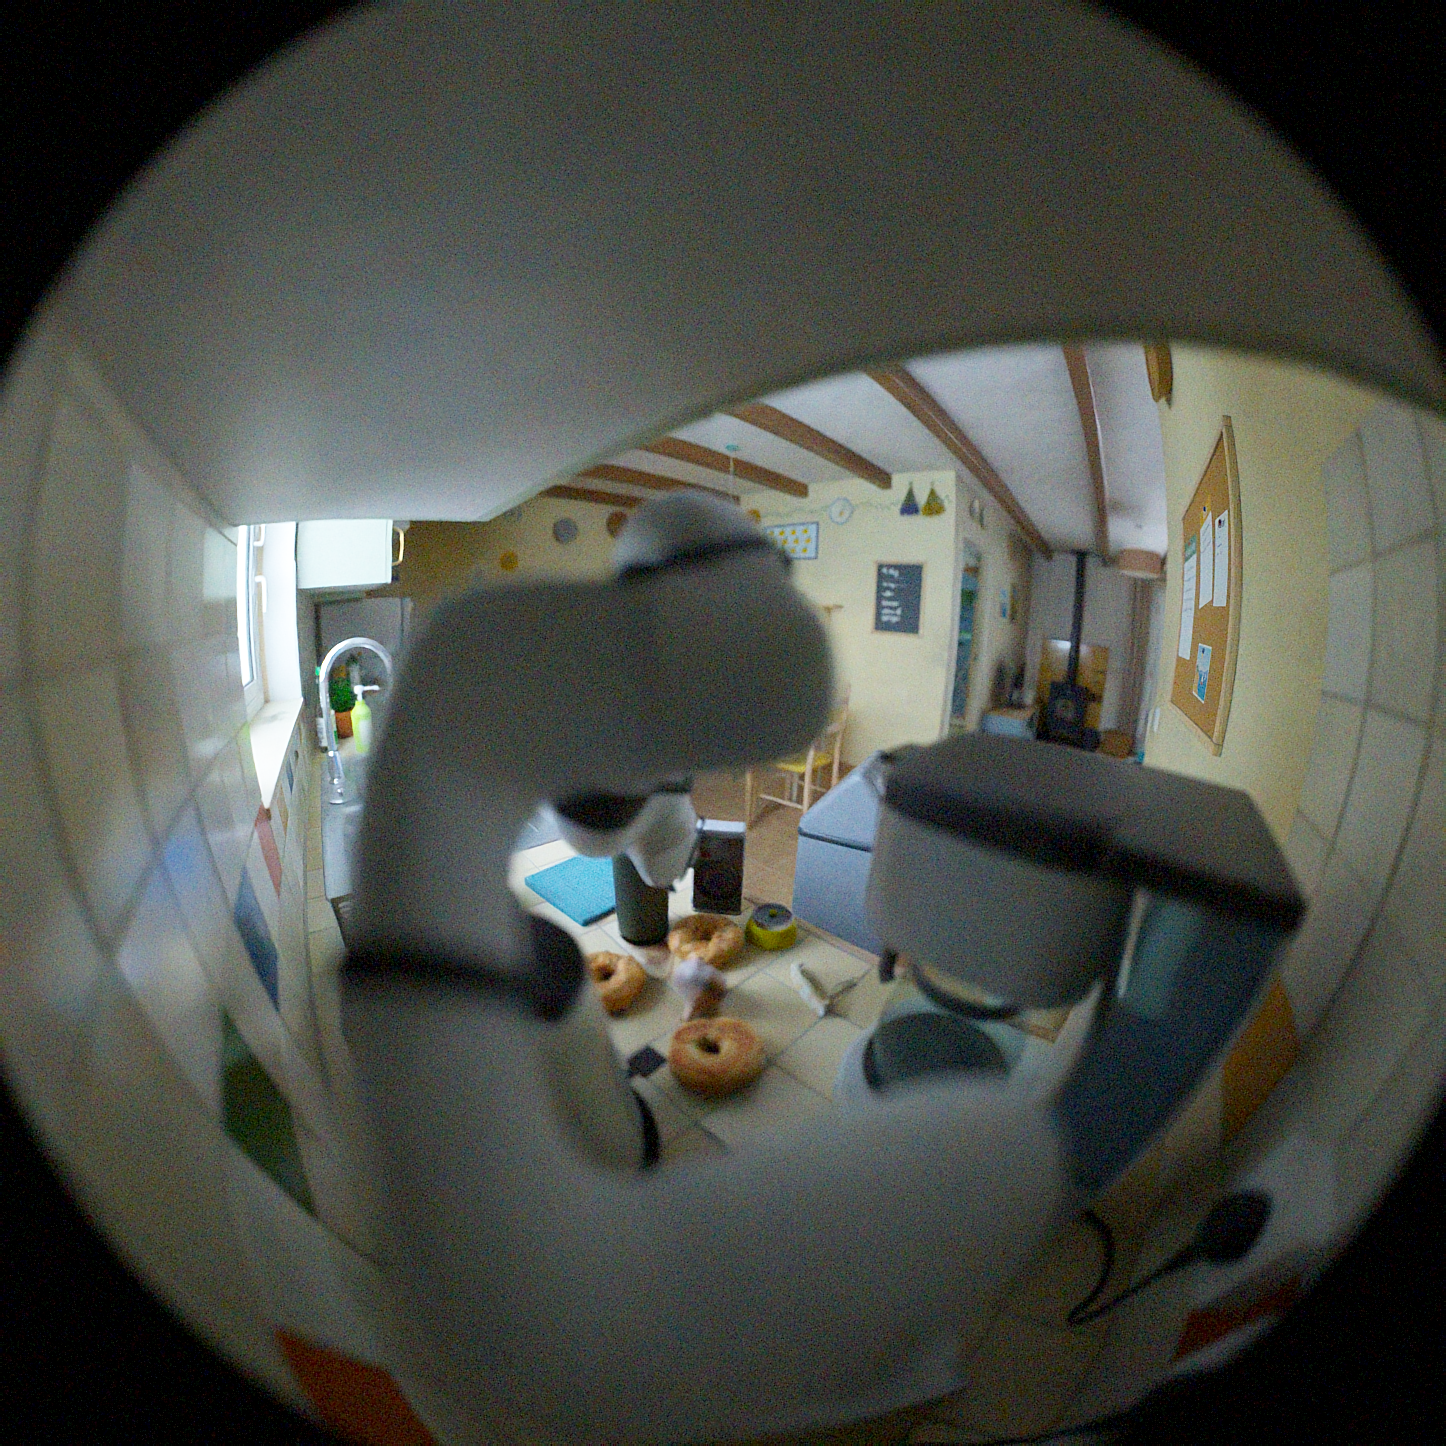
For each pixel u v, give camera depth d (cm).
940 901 23.0
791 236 9.2
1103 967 18.5
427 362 14.6
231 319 6.2
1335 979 9.2
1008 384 162.5
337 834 73.2
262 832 37.3
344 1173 18.2
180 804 16.4
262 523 32.3
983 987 21.3
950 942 22.6
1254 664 37.4
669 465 350.2
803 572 413.1
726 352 16.8
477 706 11.7
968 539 340.4
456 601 13.3
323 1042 31.3
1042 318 10.4
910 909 24.5
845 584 385.6
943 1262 5.0
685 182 7.0
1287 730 26.1
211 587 25.1
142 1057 5.0
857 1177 7.2
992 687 461.7
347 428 18.8
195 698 21.3
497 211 7.1
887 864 26.0
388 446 23.1
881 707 379.9
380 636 250.1
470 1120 5.9
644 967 52.8
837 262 10.2
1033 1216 5.7
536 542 433.4
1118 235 5.2
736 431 273.2
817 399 217.1
